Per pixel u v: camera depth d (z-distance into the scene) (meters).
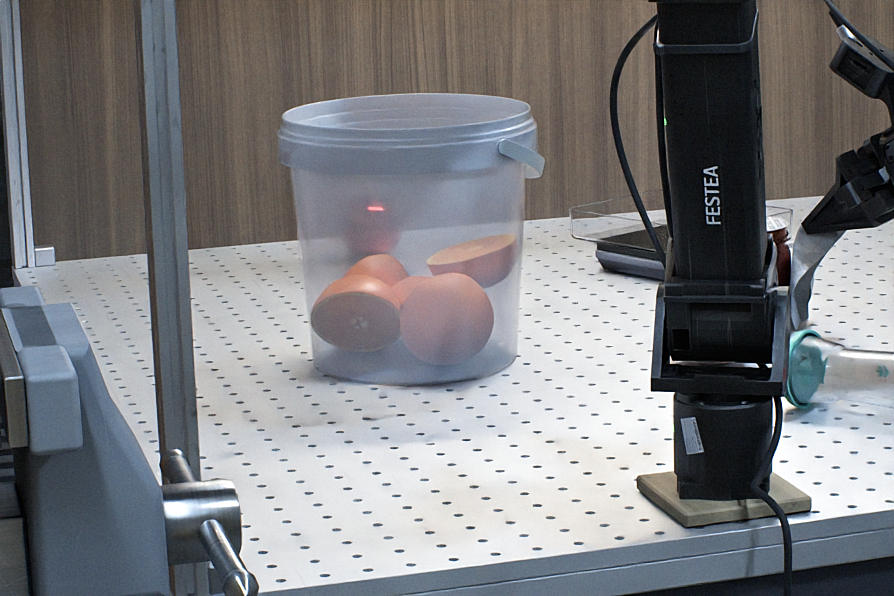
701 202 1.305
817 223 1.734
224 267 2.104
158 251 1.190
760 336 1.341
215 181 2.184
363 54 2.201
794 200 2.356
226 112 2.173
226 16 2.154
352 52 2.198
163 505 0.783
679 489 1.354
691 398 1.347
